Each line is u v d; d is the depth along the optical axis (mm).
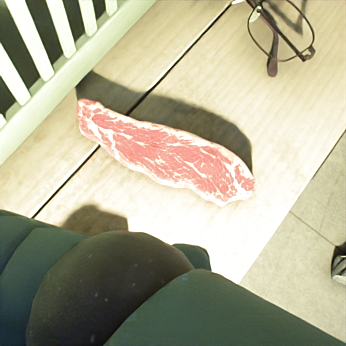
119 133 278
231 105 302
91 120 279
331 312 1087
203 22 324
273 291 1093
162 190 278
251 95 306
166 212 273
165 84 304
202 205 277
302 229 1153
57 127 287
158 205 275
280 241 1138
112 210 271
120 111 295
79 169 279
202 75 309
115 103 296
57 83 267
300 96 309
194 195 279
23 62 293
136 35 316
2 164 276
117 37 300
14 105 251
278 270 1112
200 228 272
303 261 1124
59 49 298
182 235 269
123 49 311
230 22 326
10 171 275
